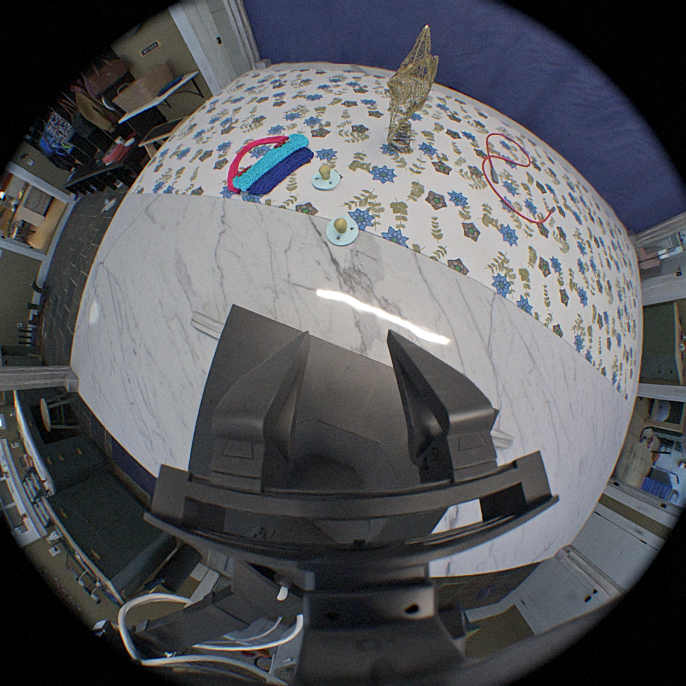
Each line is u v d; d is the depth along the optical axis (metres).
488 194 0.294
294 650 0.612
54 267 1.262
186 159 0.314
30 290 0.986
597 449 0.270
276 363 0.102
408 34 0.156
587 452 0.272
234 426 0.070
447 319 0.292
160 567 0.787
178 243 0.307
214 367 0.271
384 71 0.319
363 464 0.253
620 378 0.271
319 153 0.304
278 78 0.323
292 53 0.287
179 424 0.296
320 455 0.255
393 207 0.297
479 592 0.995
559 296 0.285
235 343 0.271
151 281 0.306
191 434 0.295
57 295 1.229
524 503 0.051
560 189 0.292
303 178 0.302
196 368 0.298
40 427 0.683
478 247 0.292
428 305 0.293
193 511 0.057
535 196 0.293
